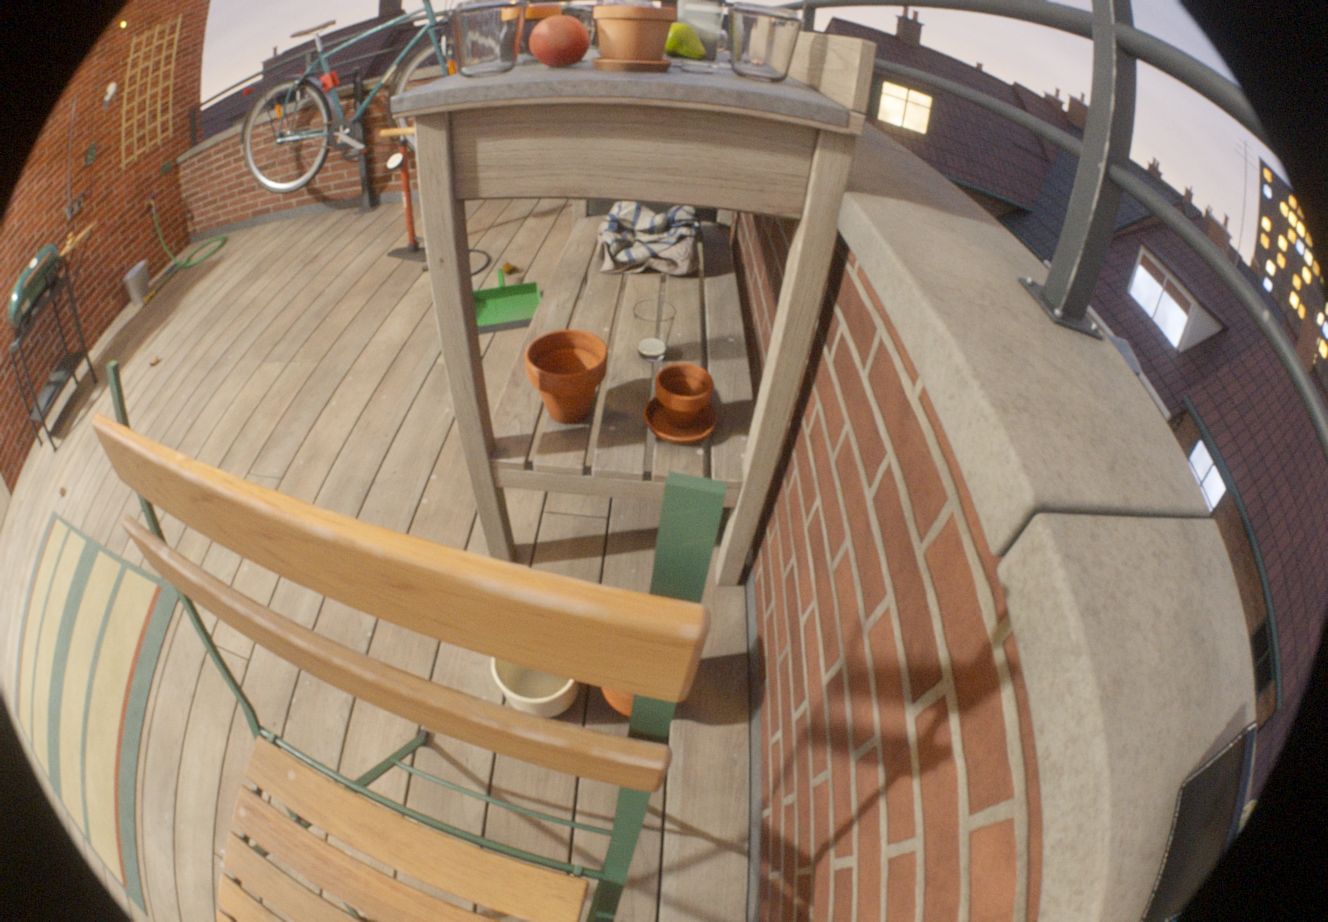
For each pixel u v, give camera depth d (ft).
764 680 2.782
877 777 1.263
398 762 2.261
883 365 1.637
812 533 2.282
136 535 0.753
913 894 0.842
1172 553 0.658
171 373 4.891
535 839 2.341
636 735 0.761
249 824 0.969
